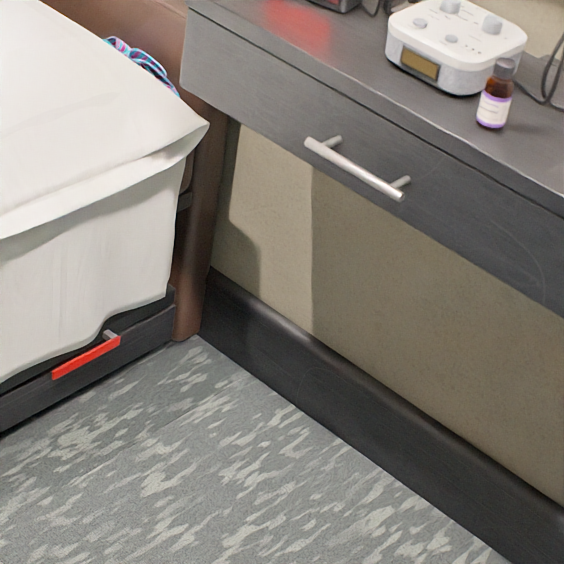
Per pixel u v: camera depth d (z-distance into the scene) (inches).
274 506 86.67
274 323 92.59
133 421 90.93
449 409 85.50
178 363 96.21
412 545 85.73
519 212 62.26
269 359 94.44
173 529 83.92
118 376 94.23
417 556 85.06
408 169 65.80
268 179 88.97
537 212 61.59
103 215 81.62
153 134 82.27
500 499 84.40
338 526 86.10
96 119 80.73
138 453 88.64
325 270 88.47
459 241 65.28
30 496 84.36
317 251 88.33
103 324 89.56
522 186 61.52
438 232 65.96
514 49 66.48
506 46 65.99
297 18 70.27
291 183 87.67
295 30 69.16
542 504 82.27
